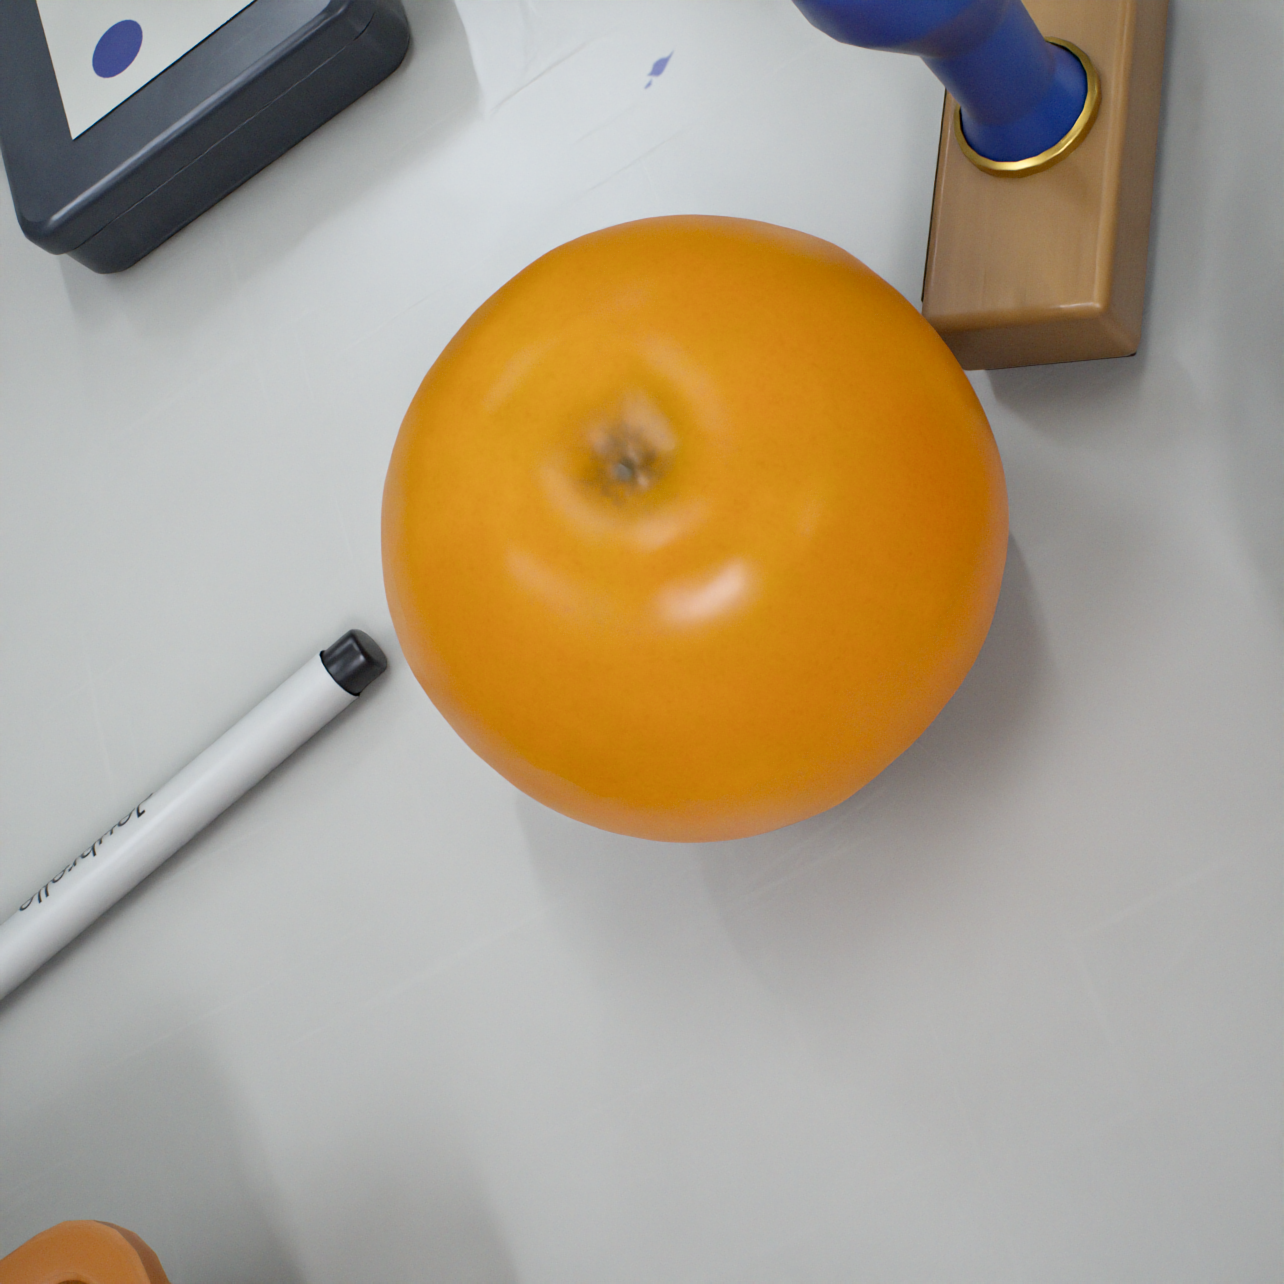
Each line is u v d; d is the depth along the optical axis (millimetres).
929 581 234
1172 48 286
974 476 240
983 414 248
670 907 282
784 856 277
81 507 360
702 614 225
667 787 237
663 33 330
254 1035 309
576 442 230
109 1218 312
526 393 232
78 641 351
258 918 315
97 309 374
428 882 303
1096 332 265
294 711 314
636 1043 279
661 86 327
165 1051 316
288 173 361
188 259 367
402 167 348
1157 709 258
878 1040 263
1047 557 272
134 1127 315
